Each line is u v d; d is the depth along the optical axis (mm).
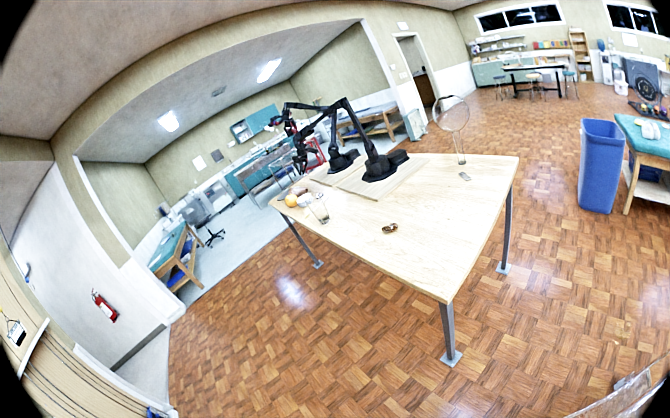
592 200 822
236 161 6116
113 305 1434
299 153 1177
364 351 1055
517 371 544
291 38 3016
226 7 1541
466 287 1107
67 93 608
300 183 1675
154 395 937
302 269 1982
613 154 550
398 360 924
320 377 988
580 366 318
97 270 1316
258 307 1739
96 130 1187
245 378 1092
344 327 1260
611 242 589
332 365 1040
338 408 779
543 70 3662
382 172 1081
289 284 1864
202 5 1248
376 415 686
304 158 1223
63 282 892
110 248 1456
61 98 558
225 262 2817
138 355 1511
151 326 1775
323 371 1020
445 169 905
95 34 466
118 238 1541
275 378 1052
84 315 1072
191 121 4457
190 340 1594
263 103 6256
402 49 7225
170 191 5030
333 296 1540
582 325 462
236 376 1120
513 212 1355
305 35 3159
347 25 3433
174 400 911
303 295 1673
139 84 1408
